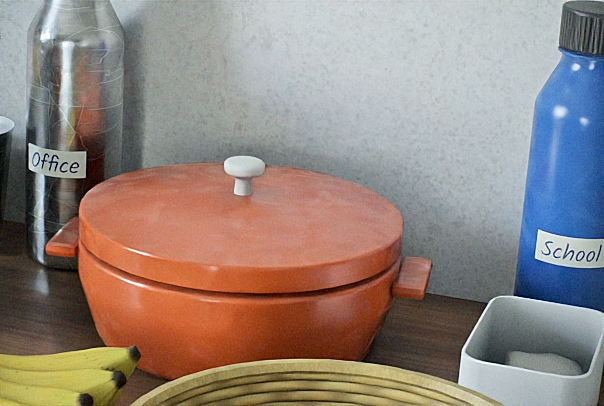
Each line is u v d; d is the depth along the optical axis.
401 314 1.090
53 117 1.090
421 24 1.080
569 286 0.997
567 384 0.860
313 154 1.133
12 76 1.190
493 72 1.074
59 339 1.012
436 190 1.112
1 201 1.144
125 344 0.961
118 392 0.846
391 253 0.969
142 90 1.160
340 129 1.121
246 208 0.977
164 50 1.145
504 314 0.974
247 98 1.136
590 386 0.877
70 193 1.106
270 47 1.119
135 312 0.936
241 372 0.805
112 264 0.940
